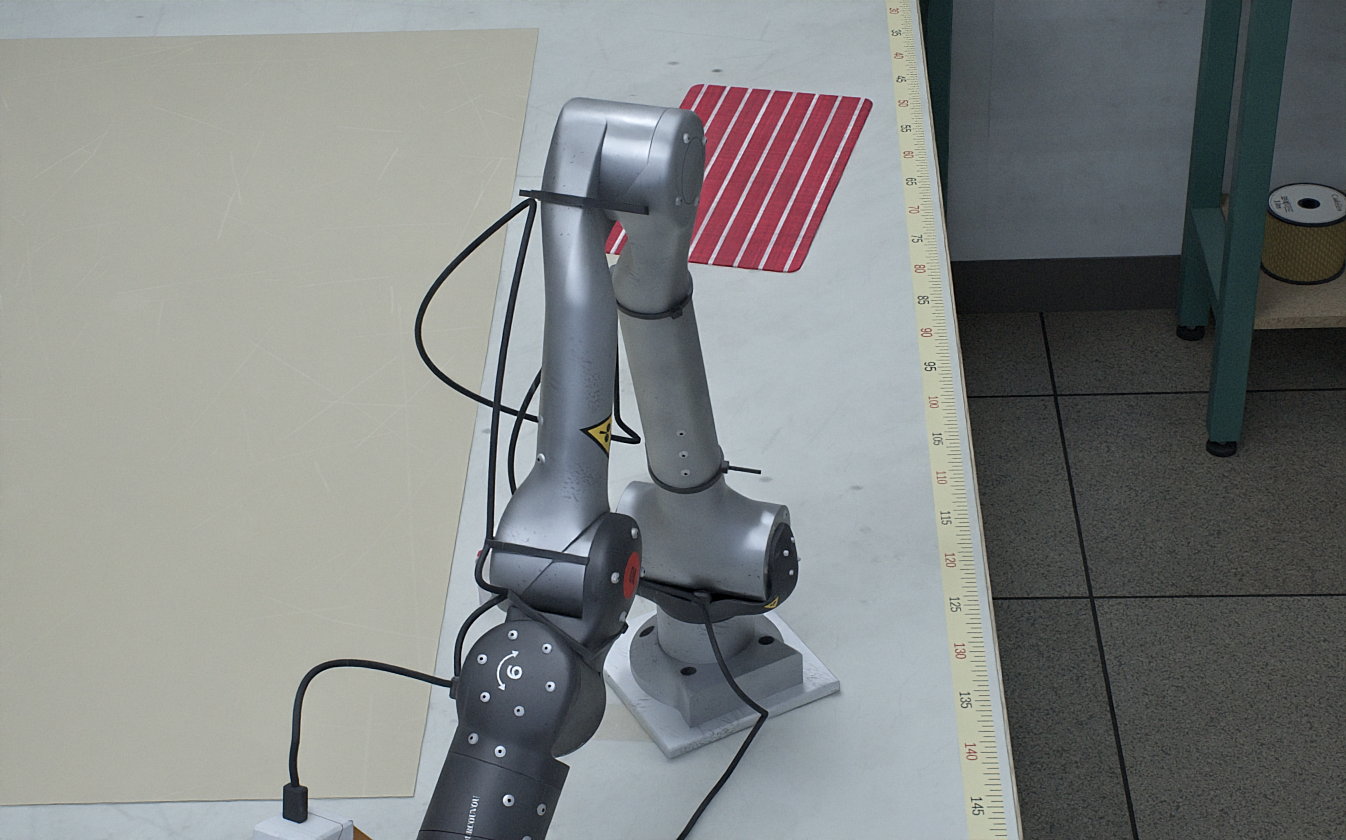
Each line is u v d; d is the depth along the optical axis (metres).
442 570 1.769
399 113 2.354
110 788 1.599
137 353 2.026
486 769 1.280
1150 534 3.111
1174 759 2.775
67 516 1.845
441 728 1.633
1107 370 3.417
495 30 2.492
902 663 1.665
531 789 1.283
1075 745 2.800
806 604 1.721
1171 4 3.265
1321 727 2.809
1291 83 3.328
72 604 1.758
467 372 1.980
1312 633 2.943
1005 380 3.409
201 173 2.273
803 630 1.698
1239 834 2.677
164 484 1.872
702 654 1.618
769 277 2.082
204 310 2.076
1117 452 3.258
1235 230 3.036
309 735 1.631
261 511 1.838
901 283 2.064
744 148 2.265
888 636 1.689
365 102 2.376
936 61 2.879
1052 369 3.427
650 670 1.634
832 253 2.109
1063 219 3.460
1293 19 3.274
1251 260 3.061
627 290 1.389
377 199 2.219
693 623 1.603
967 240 3.485
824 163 2.234
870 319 2.020
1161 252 3.487
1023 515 3.155
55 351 2.034
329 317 2.058
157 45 2.496
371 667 1.292
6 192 2.258
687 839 1.538
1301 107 3.349
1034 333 3.503
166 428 1.934
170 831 1.567
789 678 1.629
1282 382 3.373
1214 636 2.945
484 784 1.278
